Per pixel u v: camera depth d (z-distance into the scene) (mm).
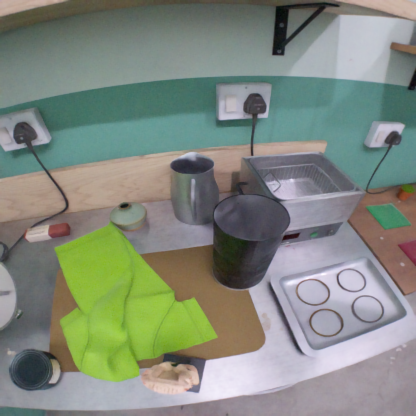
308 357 342
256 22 341
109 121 463
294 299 428
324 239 535
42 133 426
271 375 324
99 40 328
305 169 548
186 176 467
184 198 512
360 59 415
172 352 358
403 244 604
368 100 506
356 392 812
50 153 491
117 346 343
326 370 321
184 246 535
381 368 881
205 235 557
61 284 457
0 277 343
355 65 427
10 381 297
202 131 524
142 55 367
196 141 543
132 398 298
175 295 442
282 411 790
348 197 410
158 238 554
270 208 373
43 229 549
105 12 290
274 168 530
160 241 547
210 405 833
